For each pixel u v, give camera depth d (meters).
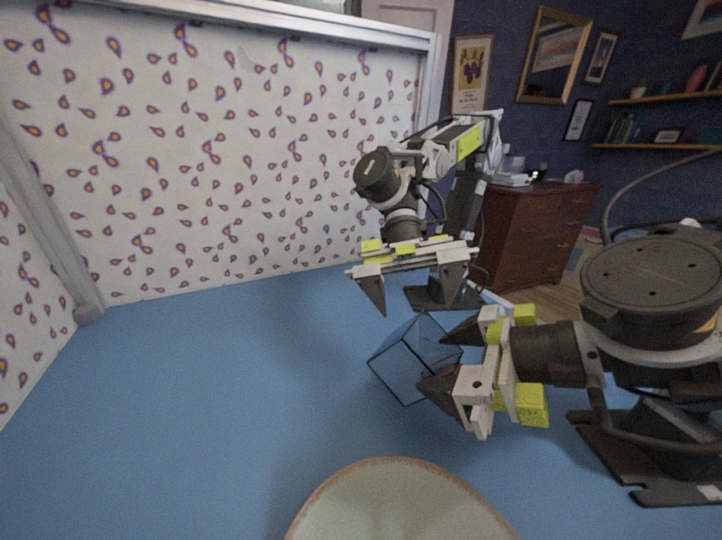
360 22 0.641
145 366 0.528
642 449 0.375
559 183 2.156
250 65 0.621
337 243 0.927
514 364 0.249
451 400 0.234
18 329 0.479
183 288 0.777
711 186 2.044
